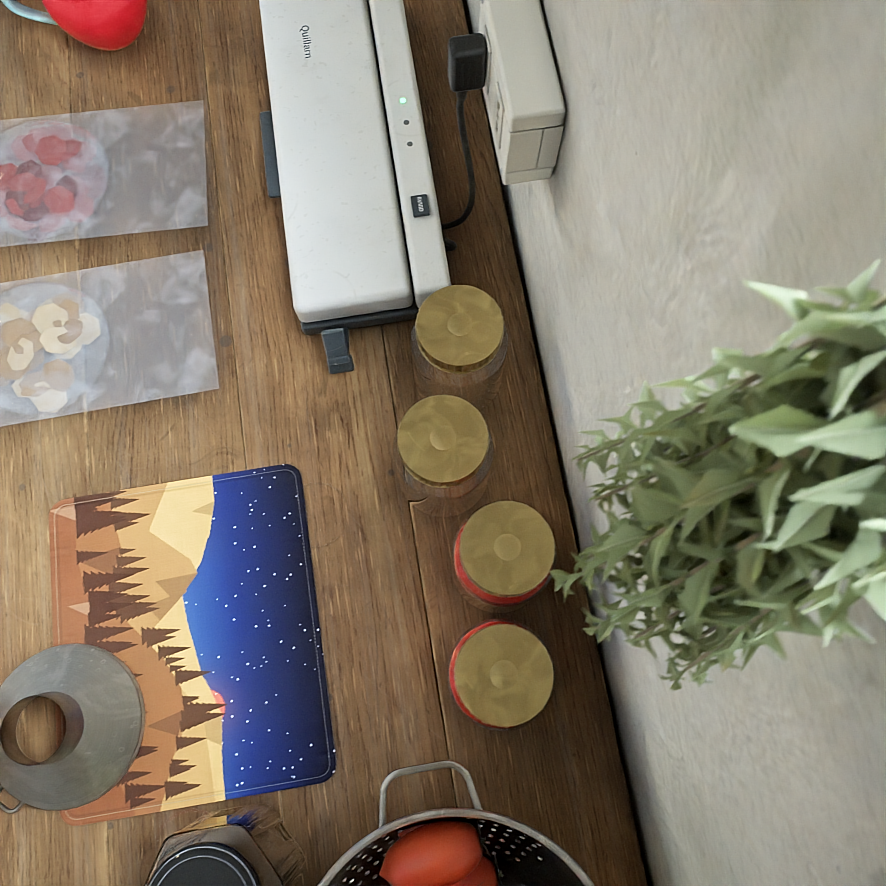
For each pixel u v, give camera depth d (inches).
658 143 15.53
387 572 29.38
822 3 9.52
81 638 28.74
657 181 15.91
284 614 28.92
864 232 9.43
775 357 5.50
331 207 30.69
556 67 22.38
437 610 29.01
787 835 14.70
